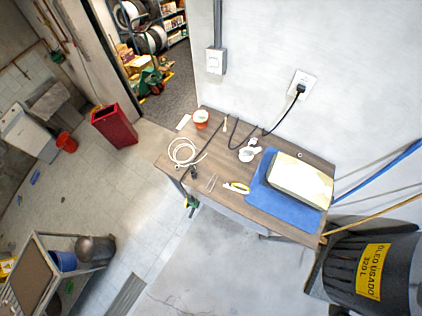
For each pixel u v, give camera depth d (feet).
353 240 2.998
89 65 3.991
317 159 2.380
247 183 2.284
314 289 3.057
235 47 1.696
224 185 2.292
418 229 1.699
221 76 2.244
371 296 1.521
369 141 1.521
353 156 1.897
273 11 1.089
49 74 5.105
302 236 1.844
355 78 1.122
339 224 3.923
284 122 2.319
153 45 8.247
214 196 2.227
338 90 1.364
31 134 4.559
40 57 4.287
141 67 7.030
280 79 1.750
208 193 2.253
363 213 2.732
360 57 0.931
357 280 2.004
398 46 0.615
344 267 2.565
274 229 1.940
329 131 1.892
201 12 1.446
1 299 1.604
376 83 0.988
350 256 2.599
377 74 0.921
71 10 2.167
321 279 3.161
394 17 0.495
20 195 5.197
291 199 1.925
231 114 2.900
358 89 1.182
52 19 2.497
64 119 6.144
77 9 2.267
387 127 1.199
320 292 2.975
